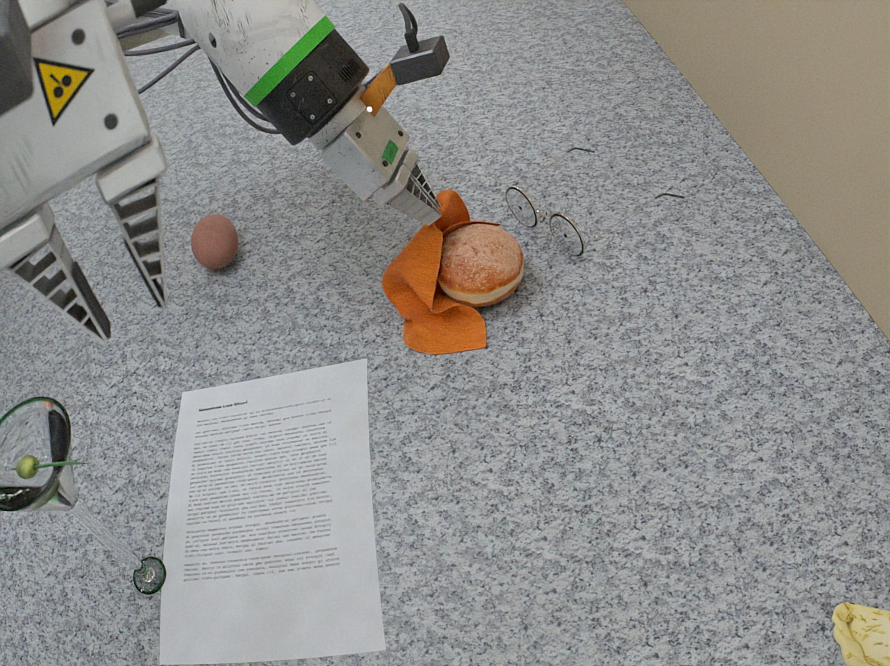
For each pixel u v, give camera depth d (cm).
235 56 58.1
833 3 64.6
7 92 14.5
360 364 70.5
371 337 73.1
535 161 94.1
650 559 55.5
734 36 87.1
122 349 71.1
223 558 53.6
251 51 58.1
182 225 87.2
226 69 59.3
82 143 23.3
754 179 90.0
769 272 78.6
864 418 64.6
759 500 59.1
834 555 55.0
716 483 60.5
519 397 67.6
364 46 120.4
